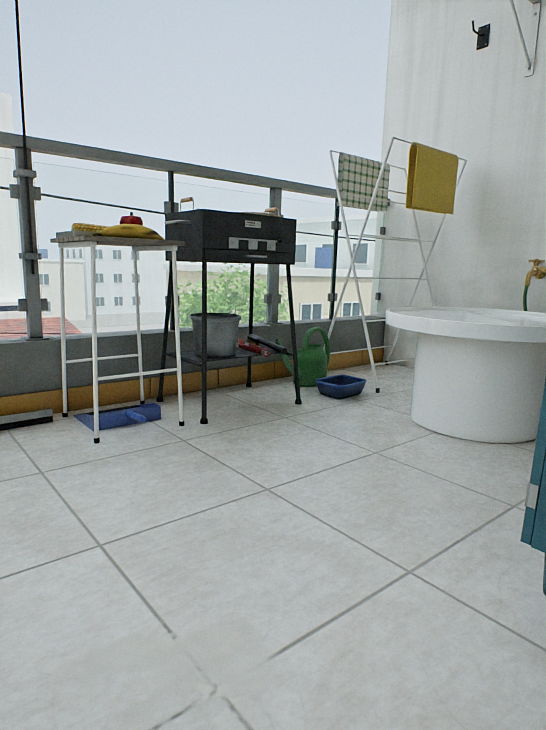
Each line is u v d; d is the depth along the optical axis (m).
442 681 0.660
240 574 0.881
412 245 2.704
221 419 1.765
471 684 0.656
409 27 2.564
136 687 0.636
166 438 1.556
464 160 2.357
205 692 0.632
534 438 1.639
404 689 0.646
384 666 0.684
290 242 1.864
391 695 0.636
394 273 2.818
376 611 0.795
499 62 2.232
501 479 1.320
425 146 2.126
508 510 1.148
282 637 0.733
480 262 2.414
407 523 1.077
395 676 0.667
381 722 0.597
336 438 1.604
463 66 2.365
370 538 1.012
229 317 1.796
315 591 0.841
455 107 2.421
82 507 1.103
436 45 2.459
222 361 2.208
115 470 1.305
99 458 1.381
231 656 0.693
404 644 0.725
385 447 1.535
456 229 2.493
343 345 2.709
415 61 2.561
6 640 0.707
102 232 1.431
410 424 1.772
